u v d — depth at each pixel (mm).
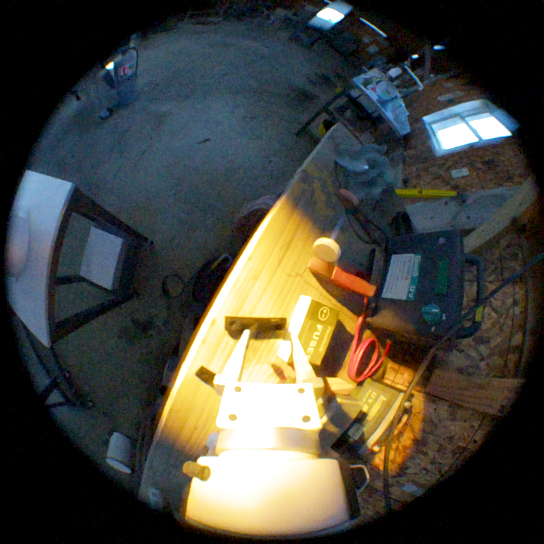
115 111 579
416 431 218
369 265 362
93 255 513
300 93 1509
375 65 2652
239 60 1098
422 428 210
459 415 135
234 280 241
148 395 813
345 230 343
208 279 1021
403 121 899
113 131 642
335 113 1053
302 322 256
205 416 205
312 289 301
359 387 362
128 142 750
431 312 209
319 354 273
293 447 54
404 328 268
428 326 224
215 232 1123
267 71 1291
